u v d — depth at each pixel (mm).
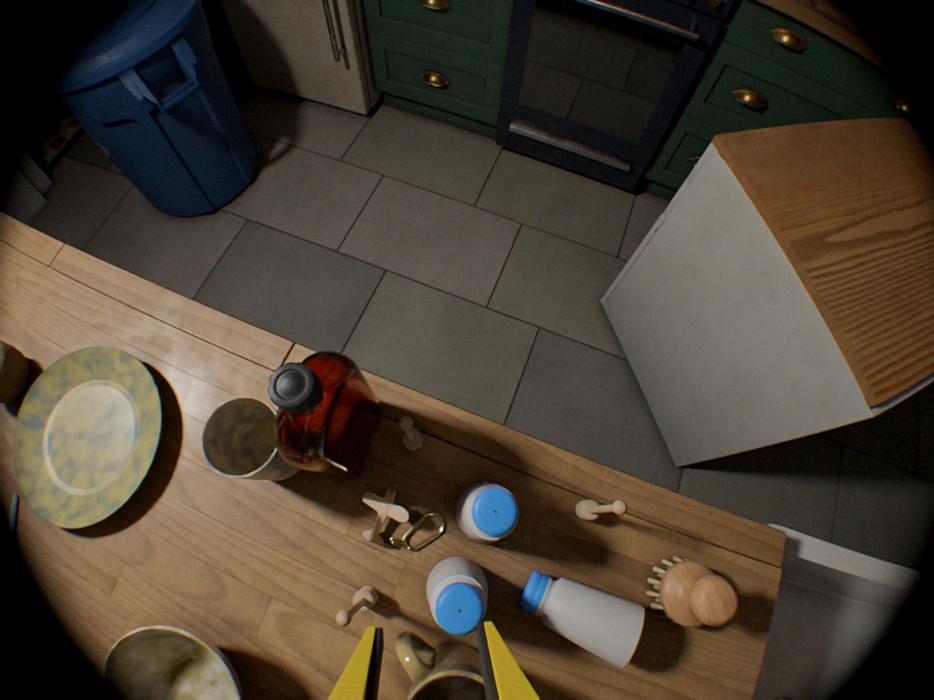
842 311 725
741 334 958
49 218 1595
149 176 1374
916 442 1464
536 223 1702
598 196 1771
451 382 1447
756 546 454
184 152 1346
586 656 408
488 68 1495
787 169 842
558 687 396
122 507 428
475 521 351
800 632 648
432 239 1646
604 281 1625
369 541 437
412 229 1657
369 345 1477
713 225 950
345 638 402
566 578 435
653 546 450
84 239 1566
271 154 1757
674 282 1147
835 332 720
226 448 404
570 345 1521
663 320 1243
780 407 894
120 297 516
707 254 996
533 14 1232
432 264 1607
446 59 1519
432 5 1321
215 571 415
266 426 461
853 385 707
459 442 479
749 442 1018
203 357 496
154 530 423
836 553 492
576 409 1439
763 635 420
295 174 1723
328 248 1609
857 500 1374
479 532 371
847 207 820
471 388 1444
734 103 1275
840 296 736
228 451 406
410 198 1710
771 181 825
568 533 451
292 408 272
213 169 1479
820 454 1429
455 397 1429
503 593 427
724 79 1222
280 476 423
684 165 1558
